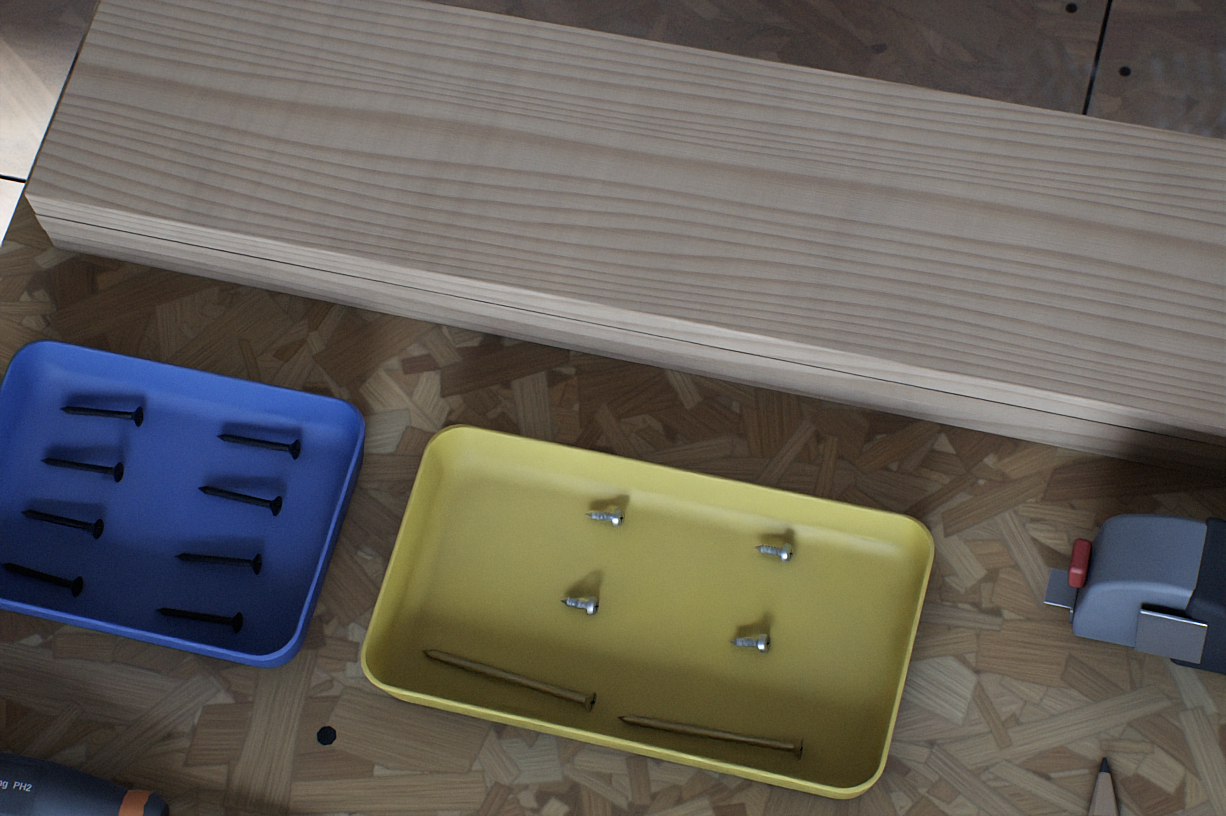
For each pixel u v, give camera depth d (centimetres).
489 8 215.8
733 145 110.3
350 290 112.7
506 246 109.5
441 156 111.5
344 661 107.6
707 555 107.7
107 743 107.2
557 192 110.2
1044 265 106.7
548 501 109.3
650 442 110.2
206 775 106.3
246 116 113.2
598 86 112.1
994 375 104.9
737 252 108.3
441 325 113.4
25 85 217.2
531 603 107.6
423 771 105.4
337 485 110.5
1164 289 105.7
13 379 112.0
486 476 110.0
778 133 110.3
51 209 113.4
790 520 107.3
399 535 106.9
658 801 104.0
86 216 113.1
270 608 108.6
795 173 109.5
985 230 107.6
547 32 113.5
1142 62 207.8
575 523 108.8
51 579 109.5
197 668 108.2
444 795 104.9
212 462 111.6
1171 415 103.5
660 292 107.9
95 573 110.0
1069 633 105.1
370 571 109.1
